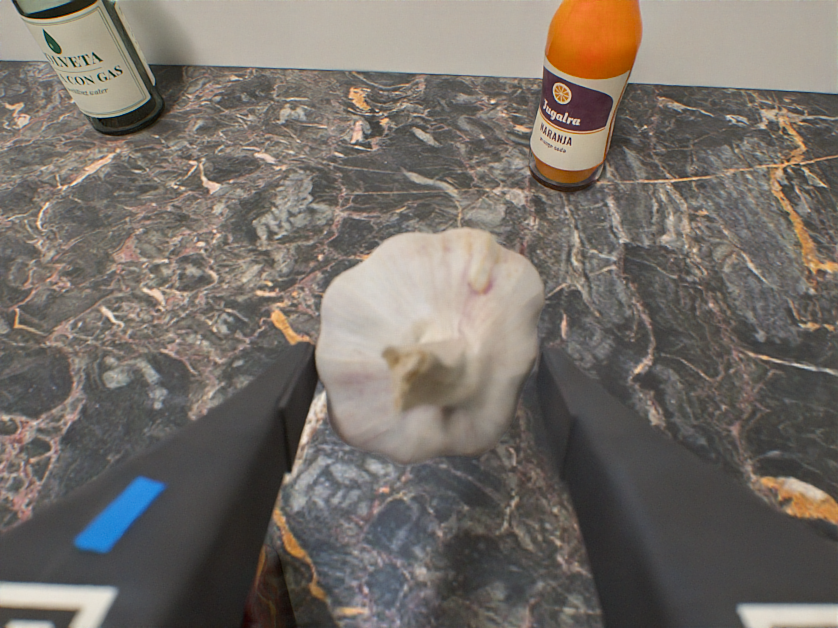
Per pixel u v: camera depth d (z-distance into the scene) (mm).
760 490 286
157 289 373
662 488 81
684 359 330
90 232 404
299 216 405
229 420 96
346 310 119
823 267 363
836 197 397
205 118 473
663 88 474
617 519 80
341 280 124
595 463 91
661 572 67
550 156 385
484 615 259
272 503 99
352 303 118
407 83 490
